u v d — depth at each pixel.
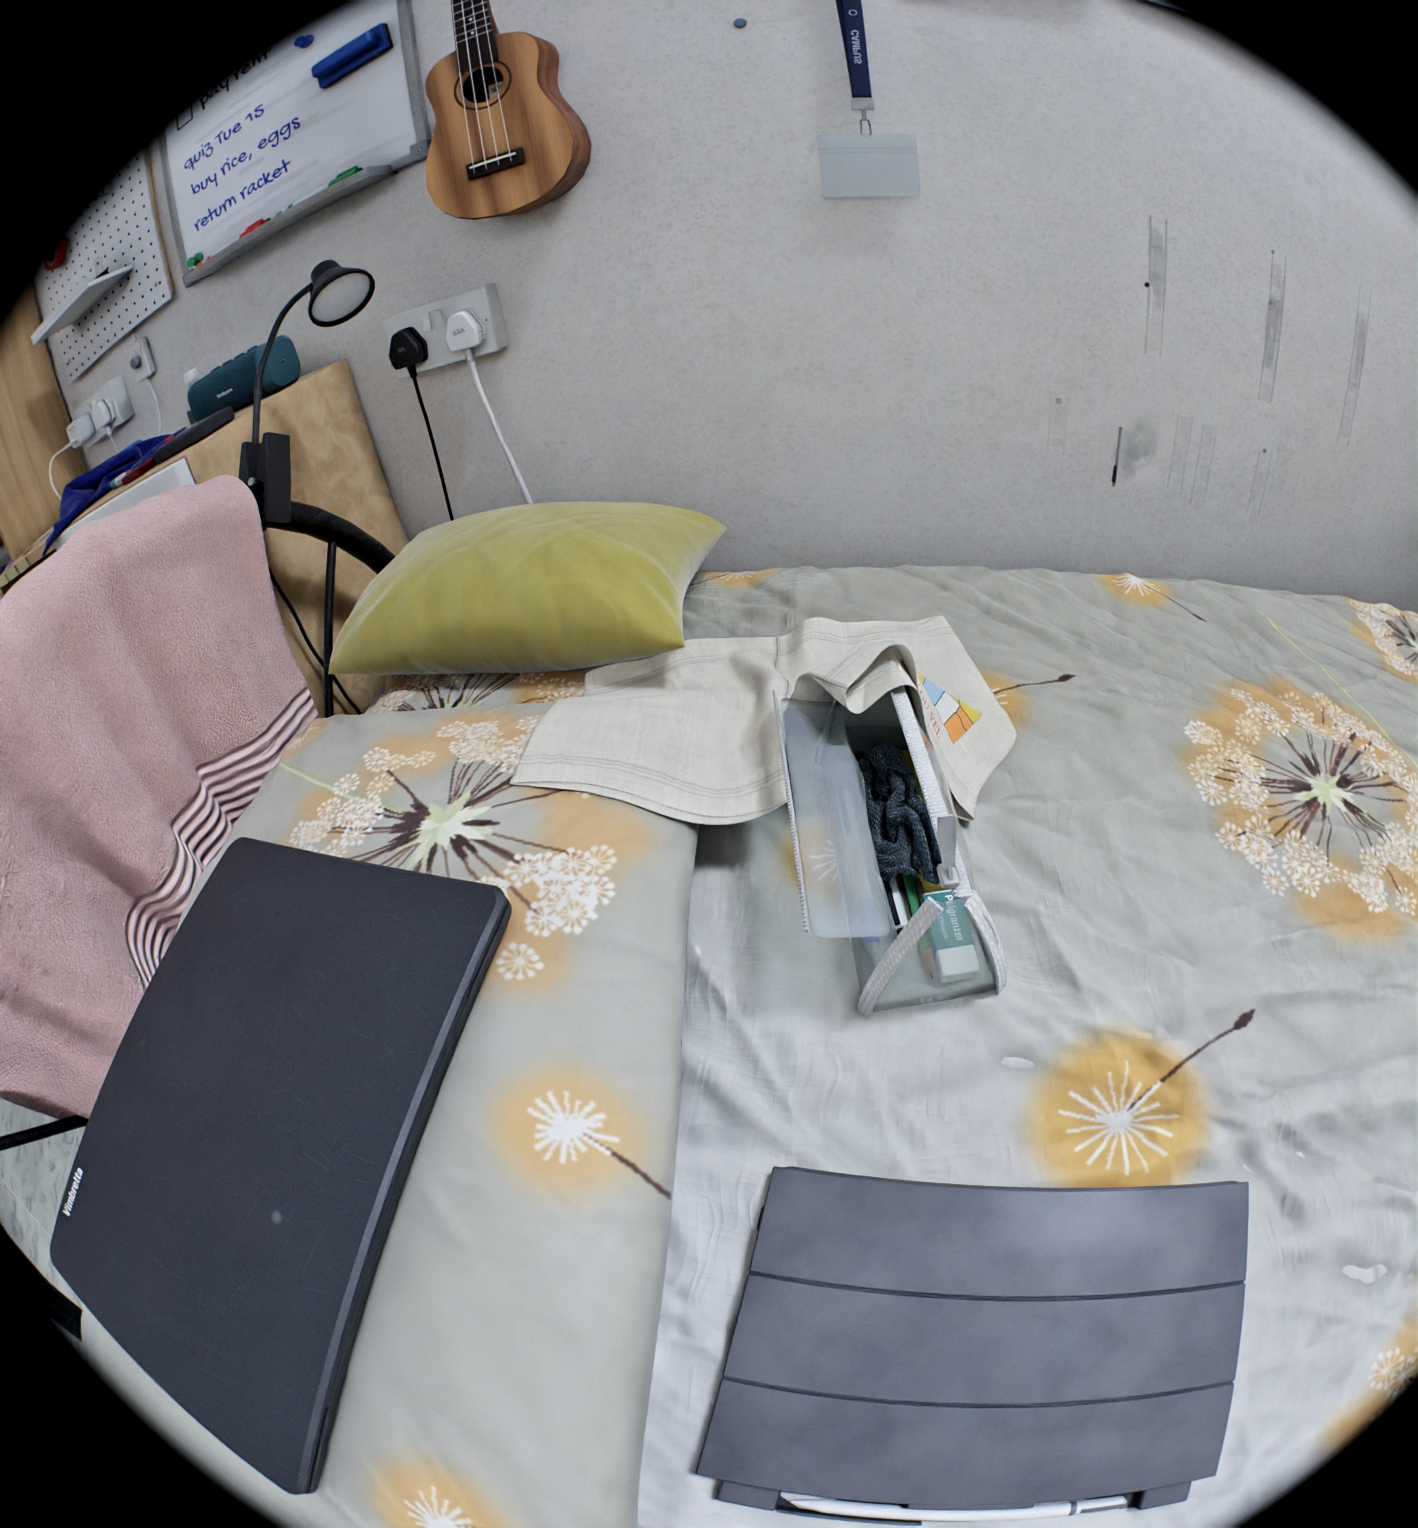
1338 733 0.477
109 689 0.350
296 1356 0.168
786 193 0.536
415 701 0.632
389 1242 0.232
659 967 0.351
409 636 0.592
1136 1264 0.245
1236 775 0.462
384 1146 0.244
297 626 0.679
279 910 0.339
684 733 0.479
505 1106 0.277
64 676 0.306
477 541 0.585
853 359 0.676
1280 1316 0.205
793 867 0.458
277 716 0.546
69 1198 0.194
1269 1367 0.184
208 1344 0.161
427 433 0.770
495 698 0.618
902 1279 0.264
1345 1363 0.163
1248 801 0.443
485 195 0.486
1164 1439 0.171
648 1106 0.298
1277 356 0.550
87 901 0.342
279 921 0.334
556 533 0.568
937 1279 0.261
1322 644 0.559
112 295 0.500
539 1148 0.266
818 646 0.584
